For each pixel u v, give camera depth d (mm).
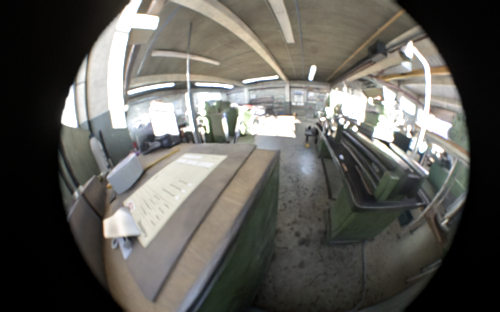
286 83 7315
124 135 324
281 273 501
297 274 474
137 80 1220
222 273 54
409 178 180
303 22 954
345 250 539
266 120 6580
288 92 7866
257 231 140
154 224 65
